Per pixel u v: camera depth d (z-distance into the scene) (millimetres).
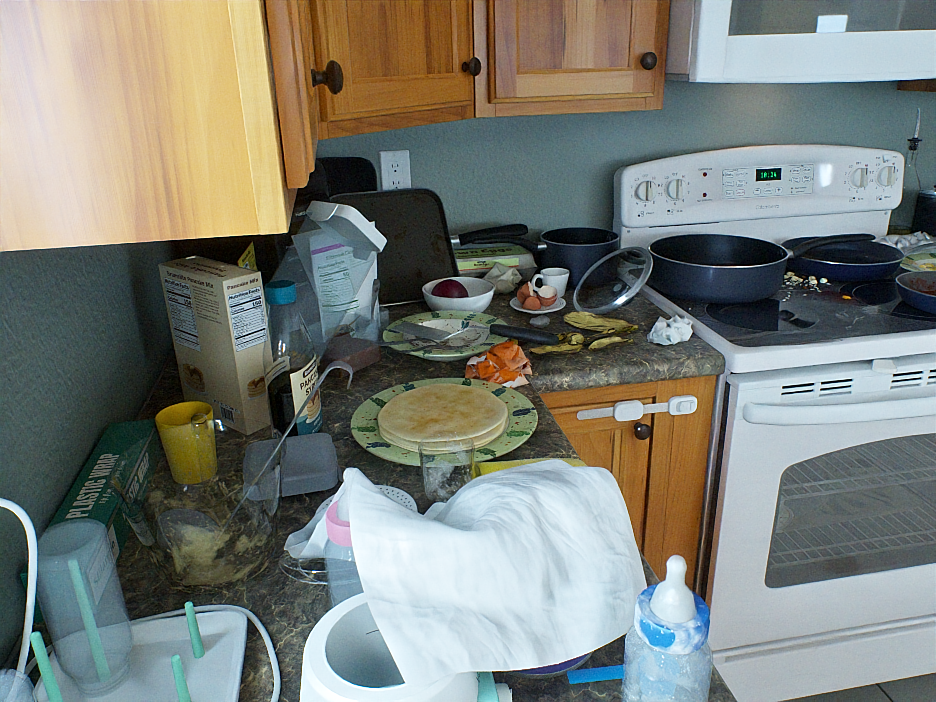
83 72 427
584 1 1313
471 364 1182
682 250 1724
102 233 462
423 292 1483
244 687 625
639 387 1291
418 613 505
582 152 1737
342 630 517
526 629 526
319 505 880
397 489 877
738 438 1299
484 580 531
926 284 1529
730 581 1424
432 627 492
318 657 479
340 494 628
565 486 615
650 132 1749
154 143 448
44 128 434
